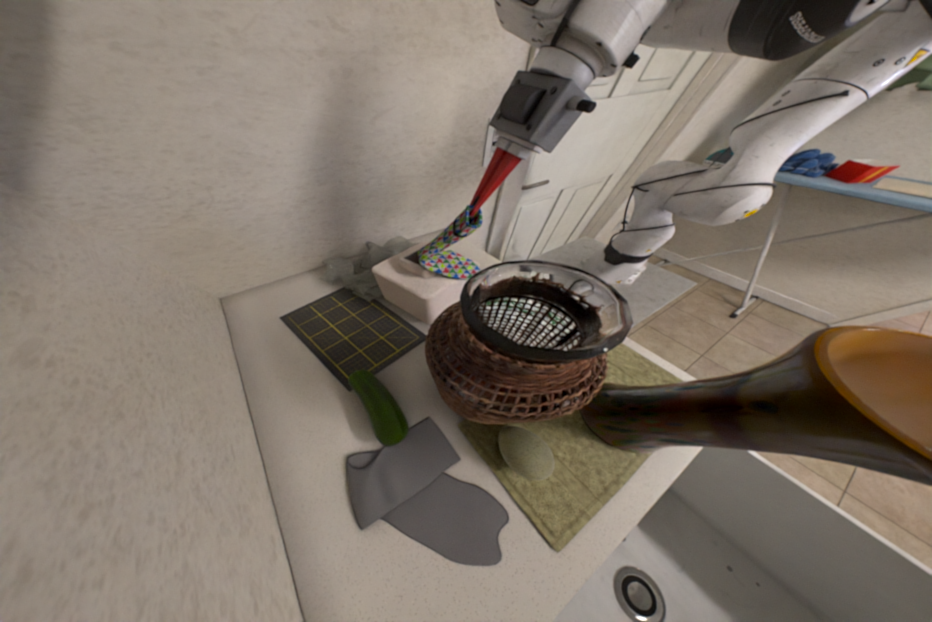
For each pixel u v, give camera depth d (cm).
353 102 36.6
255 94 30.9
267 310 49.2
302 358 41.4
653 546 47.5
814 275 136.9
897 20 29.1
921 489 90.9
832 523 31.6
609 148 92.8
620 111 78.8
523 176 68.4
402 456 30.6
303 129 36.2
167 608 15.9
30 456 15.4
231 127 32.2
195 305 42.5
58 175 28.2
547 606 22.7
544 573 24.1
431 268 36.4
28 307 20.8
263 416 34.9
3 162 25.7
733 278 164.7
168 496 20.1
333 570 24.4
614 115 78.9
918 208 84.7
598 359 16.4
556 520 26.5
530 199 95.6
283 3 26.5
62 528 14.5
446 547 25.2
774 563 43.2
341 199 48.1
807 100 35.4
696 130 103.3
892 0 28.0
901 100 93.1
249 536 23.5
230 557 21.0
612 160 101.1
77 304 24.7
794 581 42.0
